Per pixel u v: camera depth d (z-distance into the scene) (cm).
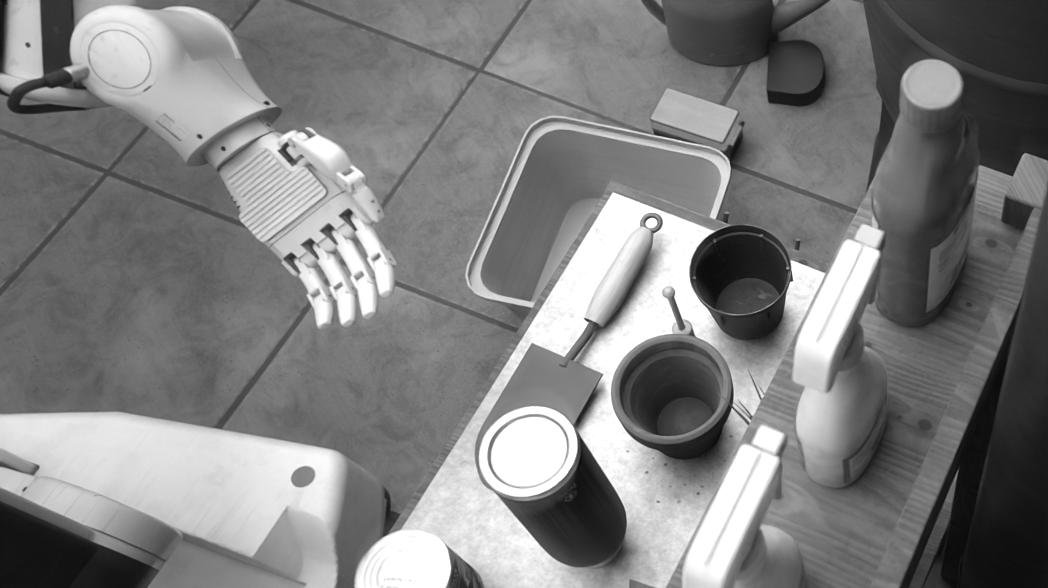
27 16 98.3
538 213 223.2
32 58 99.0
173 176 234.4
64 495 143.4
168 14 100.8
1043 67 159.4
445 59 248.0
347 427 214.3
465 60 247.9
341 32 249.7
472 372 219.2
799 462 92.1
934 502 87.0
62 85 99.4
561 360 125.5
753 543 70.6
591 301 128.2
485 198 234.5
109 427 173.7
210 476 171.0
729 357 128.2
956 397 90.4
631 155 221.9
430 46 249.1
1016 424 77.2
